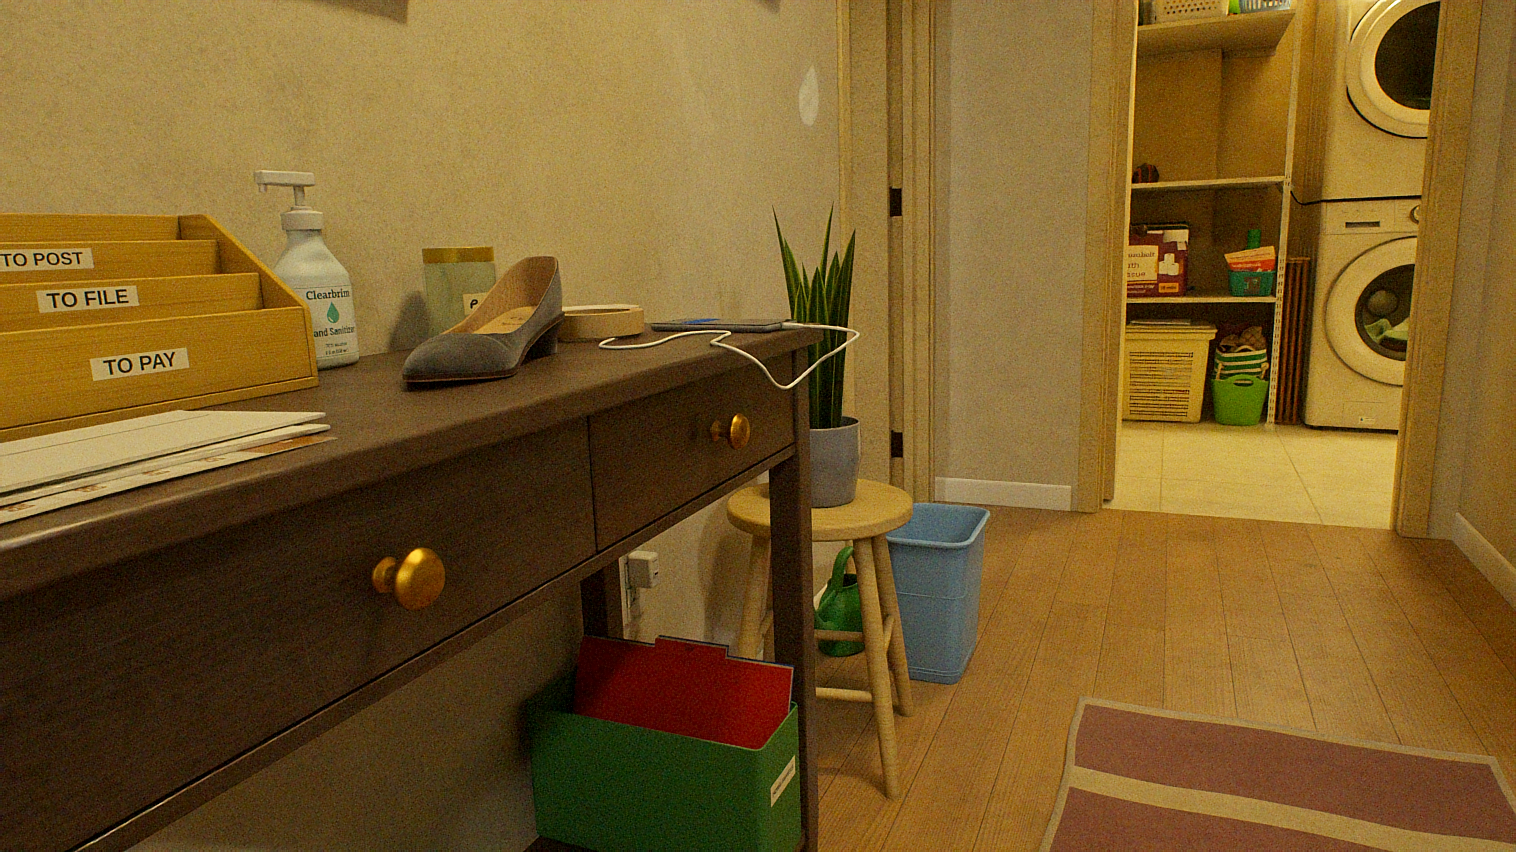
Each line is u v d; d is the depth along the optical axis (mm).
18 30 641
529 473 633
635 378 717
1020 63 2893
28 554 337
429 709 1037
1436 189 2539
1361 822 1422
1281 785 1523
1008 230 3000
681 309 1530
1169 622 2180
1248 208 4734
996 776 1584
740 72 1695
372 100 925
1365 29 3772
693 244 1558
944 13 2954
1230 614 2213
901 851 1398
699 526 1626
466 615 581
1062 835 1411
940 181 3055
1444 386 2615
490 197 1091
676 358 800
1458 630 2085
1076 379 3002
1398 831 1398
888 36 2996
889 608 1722
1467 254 2538
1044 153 2914
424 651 553
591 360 807
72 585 369
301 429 502
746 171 1738
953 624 1875
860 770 1616
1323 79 4124
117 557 366
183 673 413
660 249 1459
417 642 544
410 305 984
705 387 869
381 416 560
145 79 721
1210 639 2083
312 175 792
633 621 1434
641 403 764
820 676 1970
